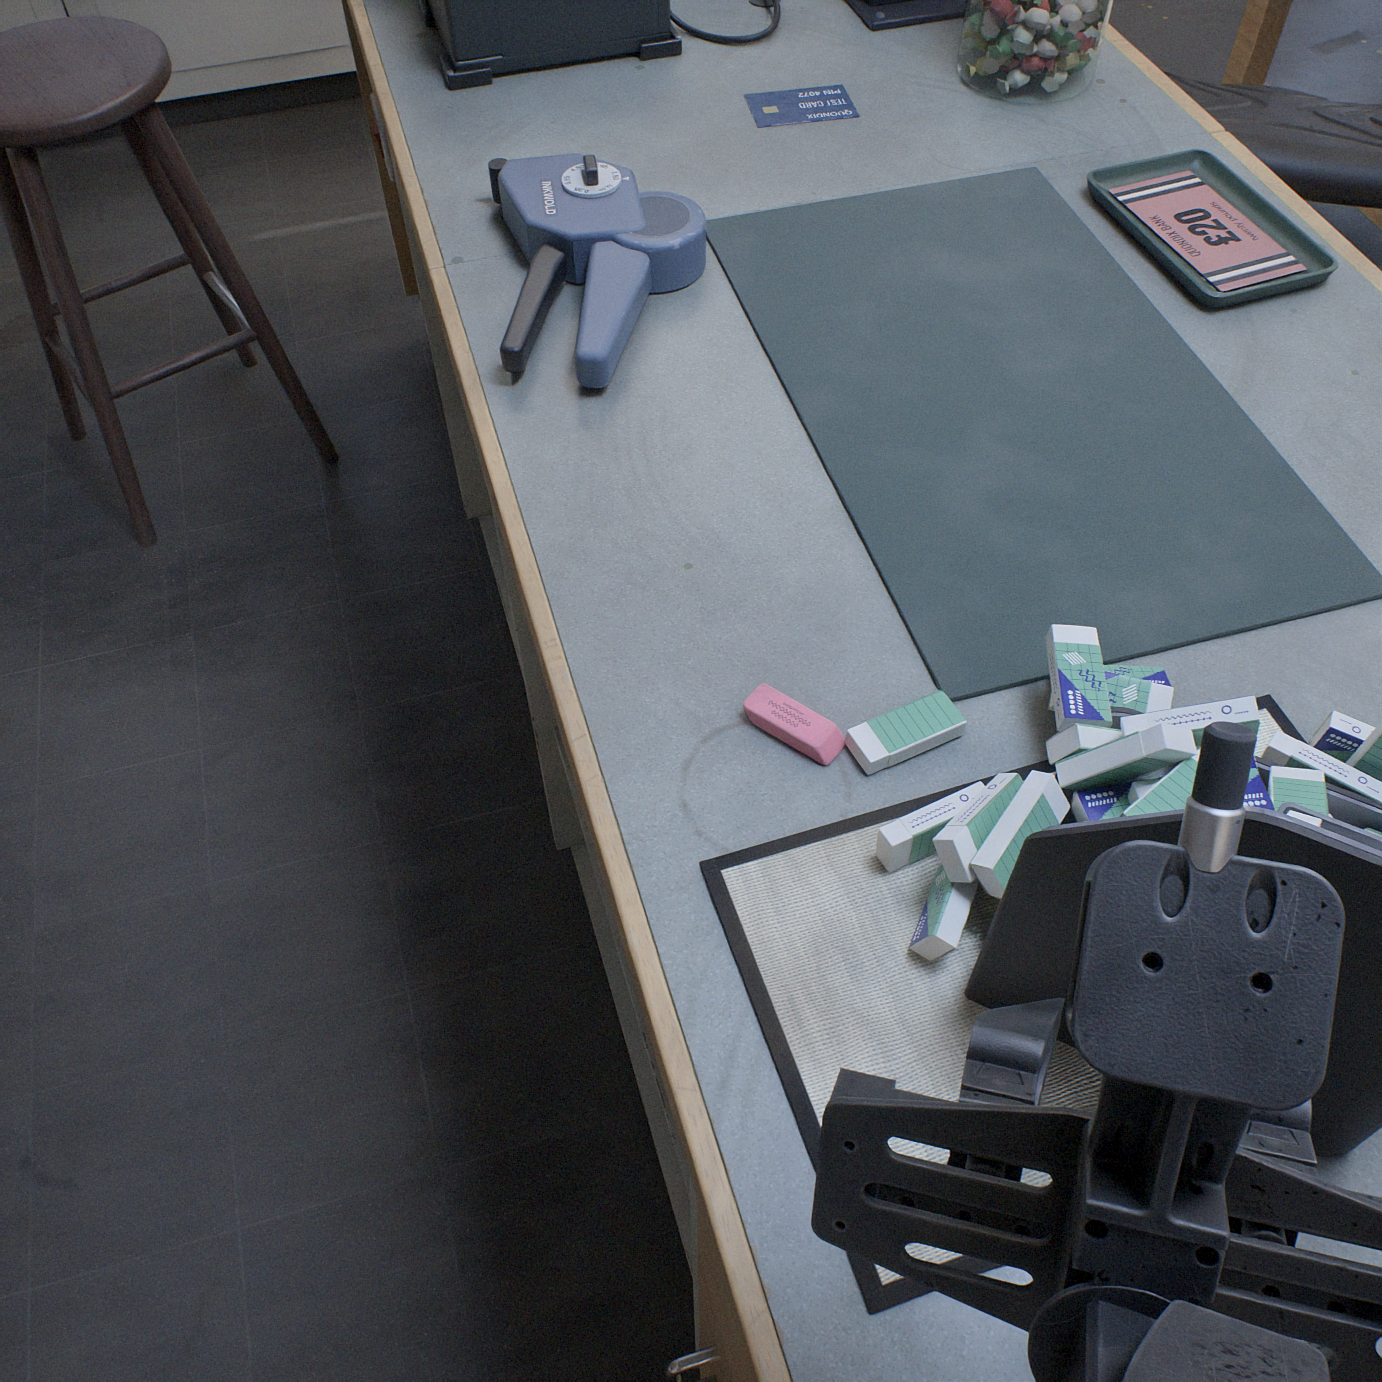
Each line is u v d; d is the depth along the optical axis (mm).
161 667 1850
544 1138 1423
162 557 1988
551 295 834
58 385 2062
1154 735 527
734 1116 518
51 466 2123
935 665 657
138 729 1781
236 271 1837
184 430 2175
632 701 650
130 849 1660
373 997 1529
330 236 2536
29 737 1774
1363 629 675
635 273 824
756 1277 480
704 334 838
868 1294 473
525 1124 1433
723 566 708
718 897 577
